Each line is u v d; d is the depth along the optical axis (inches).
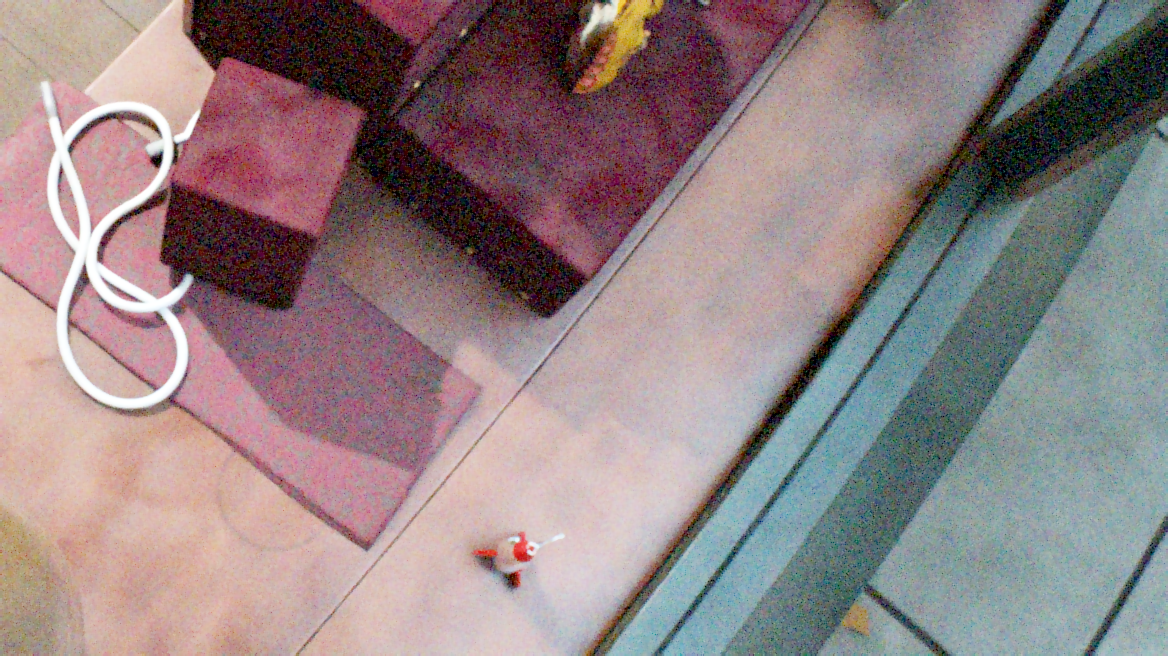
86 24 73.84
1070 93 40.54
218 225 42.10
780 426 43.64
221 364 46.11
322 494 44.70
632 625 41.95
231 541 44.49
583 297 46.52
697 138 42.69
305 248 41.19
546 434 45.20
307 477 44.88
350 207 47.70
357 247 47.27
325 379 45.86
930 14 49.32
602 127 42.87
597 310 46.38
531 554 41.24
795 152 47.85
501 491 44.70
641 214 42.05
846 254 46.68
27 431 45.74
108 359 46.38
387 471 44.86
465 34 44.05
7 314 46.93
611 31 38.63
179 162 41.21
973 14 49.28
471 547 44.20
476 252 46.18
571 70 42.72
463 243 46.41
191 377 45.98
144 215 47.72
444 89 43.39
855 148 47.83
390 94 41.76
